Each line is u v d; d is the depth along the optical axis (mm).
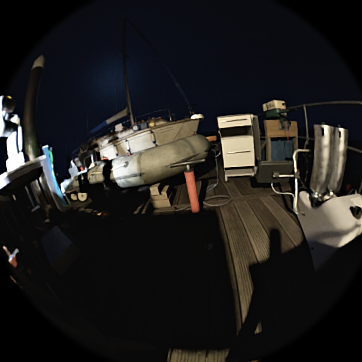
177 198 1372
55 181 1507
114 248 710
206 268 505
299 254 331
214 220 888
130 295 350
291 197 813
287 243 444
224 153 1370
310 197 525
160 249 696
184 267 539
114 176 1058
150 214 1141
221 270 469
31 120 611
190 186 846
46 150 1272
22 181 220
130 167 1016
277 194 942
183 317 241
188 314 255
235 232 708
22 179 198
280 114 1025
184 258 604
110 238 824
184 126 4287
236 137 1241
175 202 1292
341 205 149
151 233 867
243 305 235
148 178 1043
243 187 1273
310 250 279
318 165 369
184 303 318
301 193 574
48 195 1203
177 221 971
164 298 351
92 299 245
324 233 210
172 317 242
